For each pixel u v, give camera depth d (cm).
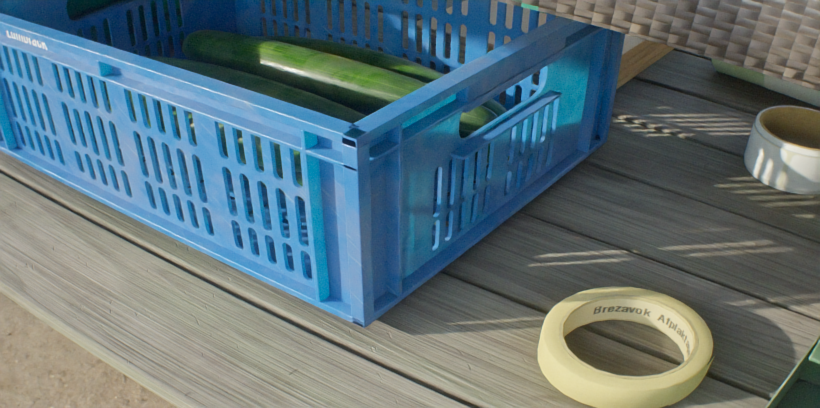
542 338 50.2
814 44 8.8
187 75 48.7
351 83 64.6
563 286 57.6
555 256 60.3
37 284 56.8
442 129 50.8
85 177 64.7
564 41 56.4
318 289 52.9
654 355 52.6
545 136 63.2
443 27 72.5
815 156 64.2
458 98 50.1
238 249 57.3
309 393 49.3
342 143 43.4
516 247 61.1
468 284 57.7
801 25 8.7
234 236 56.7
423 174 51.5
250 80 65.5
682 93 81.6
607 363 51.4
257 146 57.3
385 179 48.3
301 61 66.9
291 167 48.6
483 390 49.6
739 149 72.9
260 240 55.1
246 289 56.9
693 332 50.2
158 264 59.0
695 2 9.4
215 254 57.7
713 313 55.2
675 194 66.9
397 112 44.9
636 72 83.8
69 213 64.0
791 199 66.5
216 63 72.3
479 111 62.4
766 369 50.6
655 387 46.5
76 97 58.3
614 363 51.4
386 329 53.9
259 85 64.7
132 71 50.5
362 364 51.4
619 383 46.8
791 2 8.6
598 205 65.5
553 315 51.7
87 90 56.8
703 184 68.1
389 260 52.6
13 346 83.1
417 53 76.0
